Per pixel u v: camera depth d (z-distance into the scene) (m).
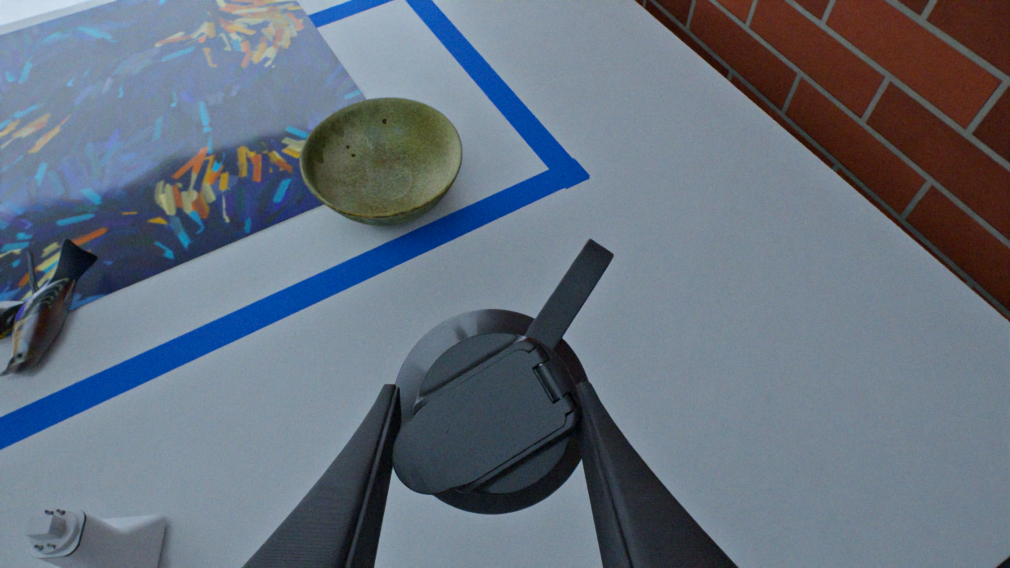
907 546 0.568
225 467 0.604
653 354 0.668
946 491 0.593
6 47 0.928
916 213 0.852
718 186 0.791
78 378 0.652
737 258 0.733
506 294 0.707
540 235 0.750
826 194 0.785
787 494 0.592
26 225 0.755
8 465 0.604
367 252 0.737
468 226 0.757
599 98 0.875
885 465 0.606
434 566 0.558
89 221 0.758
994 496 0.591
